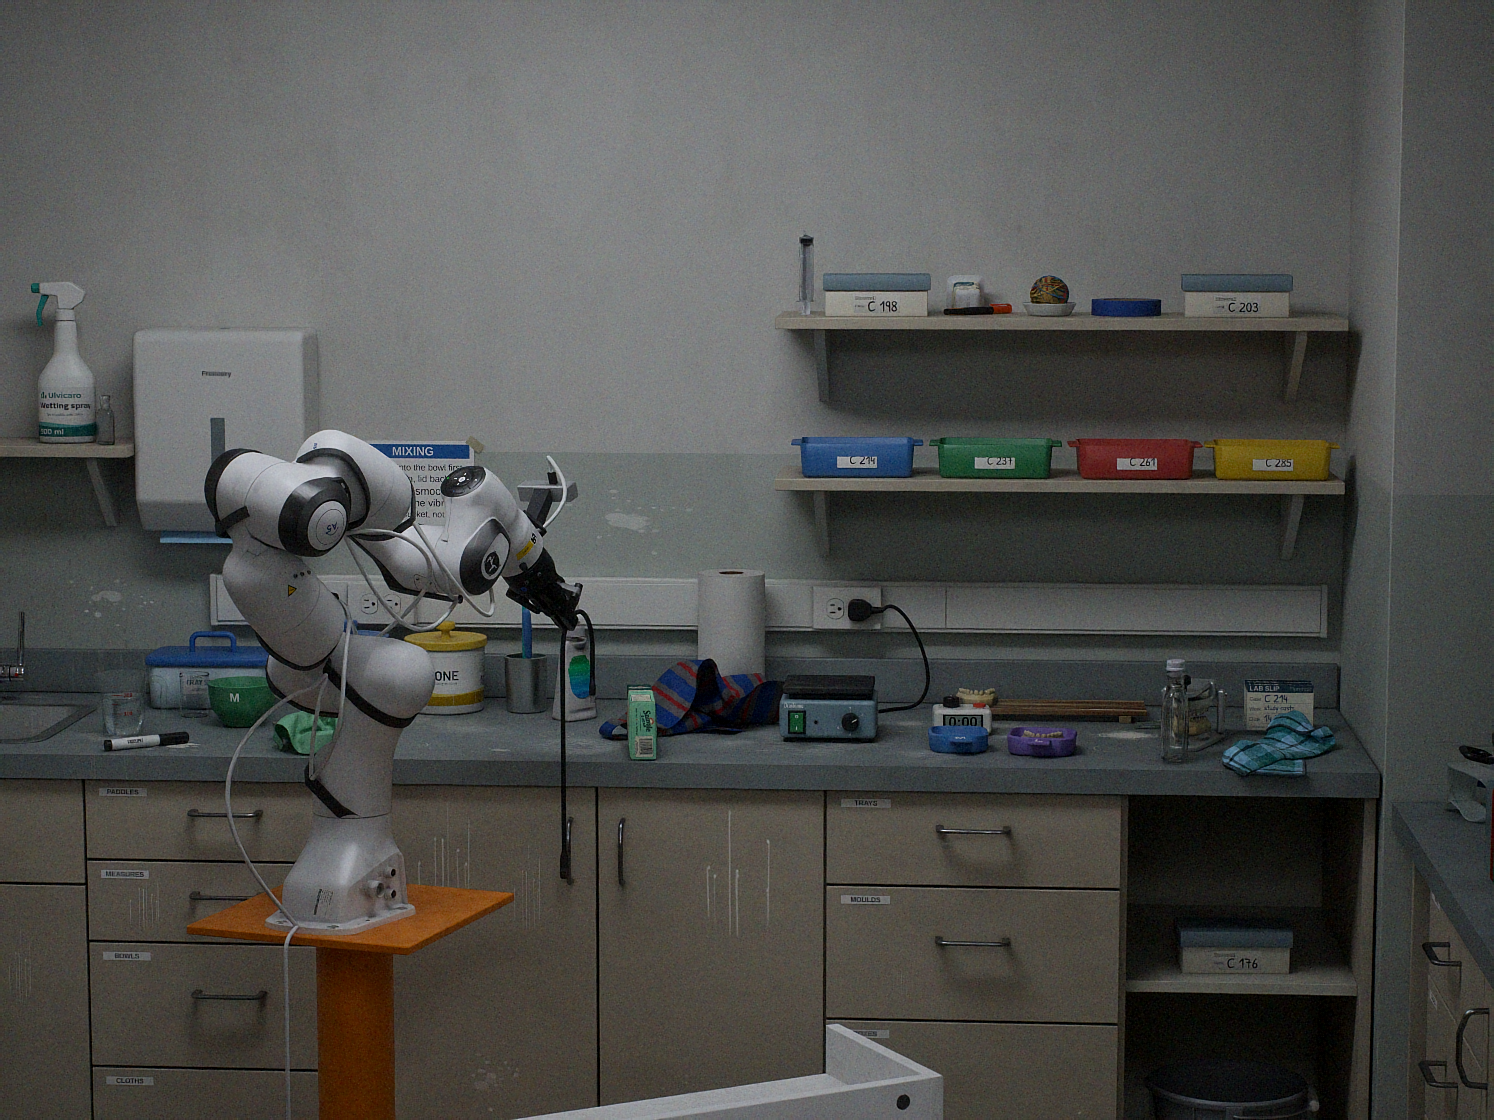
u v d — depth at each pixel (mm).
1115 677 5318
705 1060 4882
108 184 5368
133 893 4920
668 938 4863
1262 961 4899
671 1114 2915
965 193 5258
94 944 4935
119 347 5401
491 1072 4911
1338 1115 5070
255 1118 4950
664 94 5277
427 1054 4916
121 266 5384
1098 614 5297
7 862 4930
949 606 5315
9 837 4925
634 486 5362
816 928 4843
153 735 4952
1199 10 5192
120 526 5439
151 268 5380
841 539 5346
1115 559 5314
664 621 5356
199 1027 4939
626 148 5293
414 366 5366
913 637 5357
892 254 5280
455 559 4446
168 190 5361
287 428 5262
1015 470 5101
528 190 5314
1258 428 5269
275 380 5253
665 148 5288
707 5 5253
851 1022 4857
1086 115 5227
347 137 5327
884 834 4817
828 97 5256
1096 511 5306
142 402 5275
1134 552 5310
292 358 5246
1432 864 4300
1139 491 5067
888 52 5240
